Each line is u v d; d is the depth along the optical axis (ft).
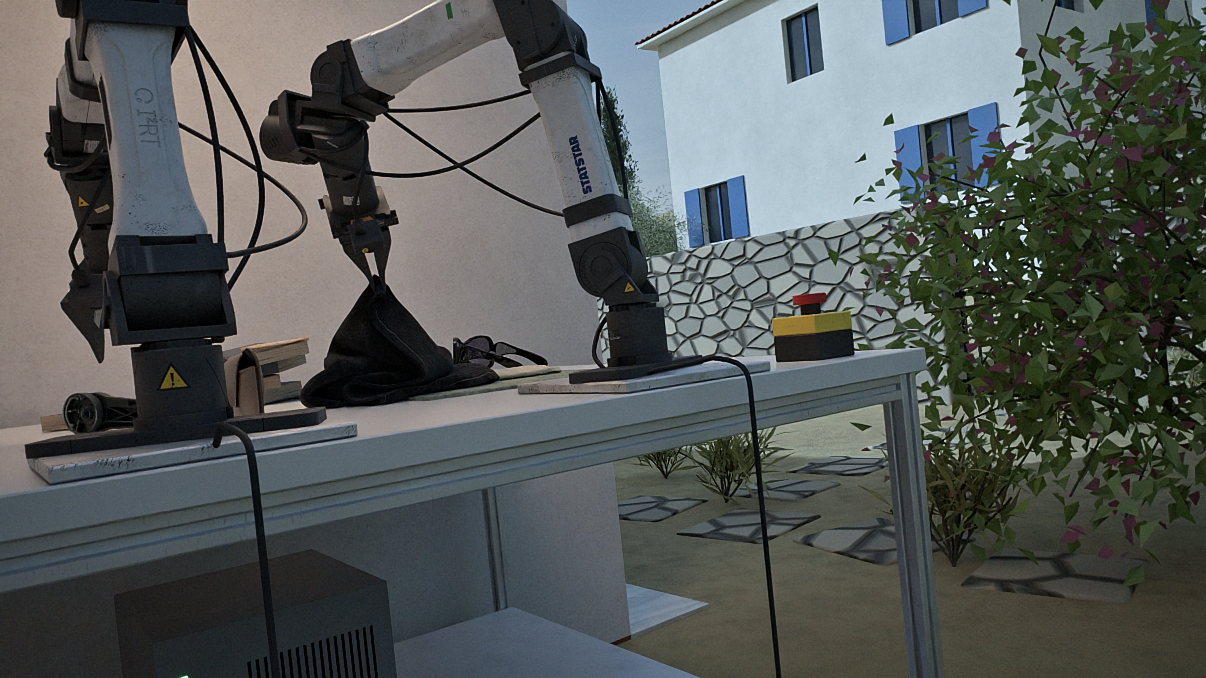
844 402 3.218
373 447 2.097
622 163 3.174
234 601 3.855
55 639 4.932
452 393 3.375
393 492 2.180
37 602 4.886
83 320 3.132
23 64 4.972
